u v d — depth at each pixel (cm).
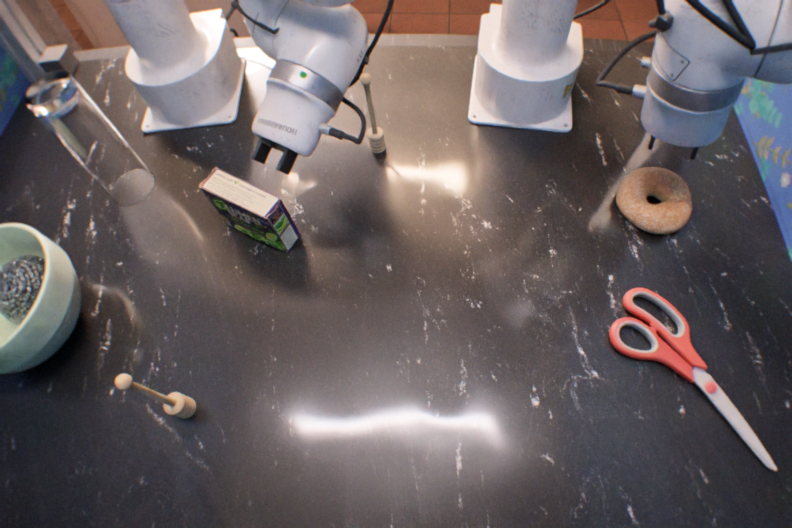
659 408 42.0
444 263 49.1
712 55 31.1
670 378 43.2
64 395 42.9
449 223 51.3
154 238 51.0
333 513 38.5
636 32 189.0
